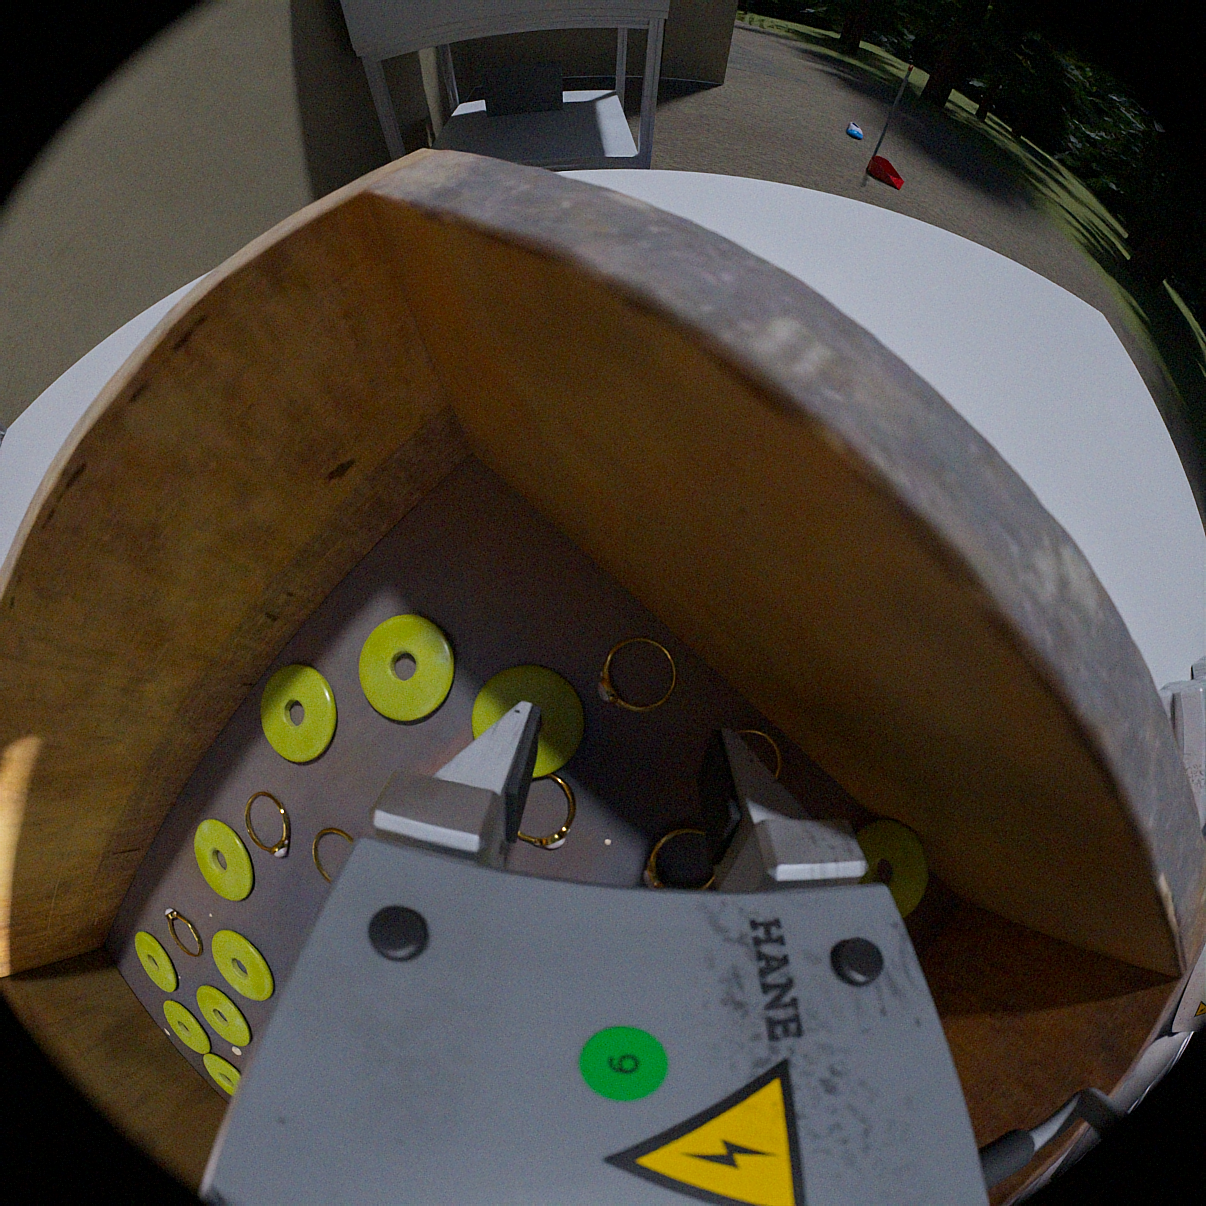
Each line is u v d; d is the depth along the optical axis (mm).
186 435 54
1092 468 158
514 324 56
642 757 117
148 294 387
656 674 122
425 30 559
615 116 1380
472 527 131
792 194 198
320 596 121
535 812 113
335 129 753
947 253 197
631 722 119
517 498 133
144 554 59
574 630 125
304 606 117
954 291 184
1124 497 156
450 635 123
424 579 127
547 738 113
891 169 1773
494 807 60
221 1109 57
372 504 115
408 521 131
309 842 107
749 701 120
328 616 123
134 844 89
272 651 116
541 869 109
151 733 82
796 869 54
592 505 93
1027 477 152
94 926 71
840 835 60
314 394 74
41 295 161
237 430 64
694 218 182
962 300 182
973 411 159
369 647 118
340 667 120
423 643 118
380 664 117
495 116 1395
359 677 117
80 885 62
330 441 87
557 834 107
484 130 1335
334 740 115
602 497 85
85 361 172
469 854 53
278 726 111
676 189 191
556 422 73
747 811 70
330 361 72
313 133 662
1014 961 67
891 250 188
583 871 109
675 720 120
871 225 195
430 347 87
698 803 114
